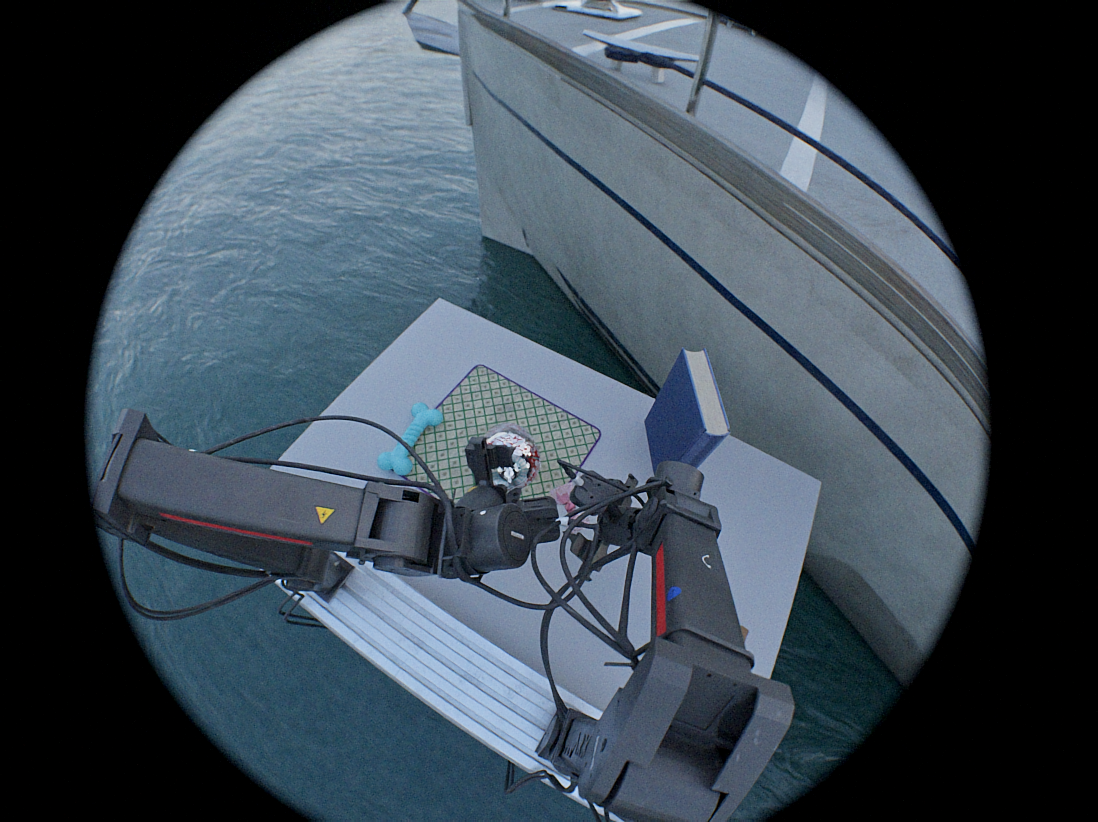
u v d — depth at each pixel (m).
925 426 0.605
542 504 0.442
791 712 0.187
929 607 0.820
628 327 1.589
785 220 0.635
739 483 0.767
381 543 0.325
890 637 1.128
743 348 0.968
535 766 0.499
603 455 0.788
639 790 0.194
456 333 0.938
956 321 0.484
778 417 1.013
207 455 0.285
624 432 0.817
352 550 0.351
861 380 0.689
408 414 0.822
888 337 0.584
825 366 0.754
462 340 0.927
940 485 0.633
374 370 0.876
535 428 0.812
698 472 0.494
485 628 0.626
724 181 0.710
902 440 0.673
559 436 0.804
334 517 0.319
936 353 0.521
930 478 0.650
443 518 0.387
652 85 0.848
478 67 1.502
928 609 0.828
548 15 1.203
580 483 0.506
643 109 0.779
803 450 0.993
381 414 0.819
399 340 0.922
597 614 0.298
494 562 0.362
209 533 0.360
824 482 0.983
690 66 0.976
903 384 0.606
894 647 1.141
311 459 0.763
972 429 0.509
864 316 0.605
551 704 0.541
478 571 0.394
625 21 1.244
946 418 0.555
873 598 1.065
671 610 0.258
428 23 1.667
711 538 0.357
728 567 0.685
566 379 0.880
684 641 0.225
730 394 1.162
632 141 0.866
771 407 1.015
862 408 0.726
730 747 0.212
